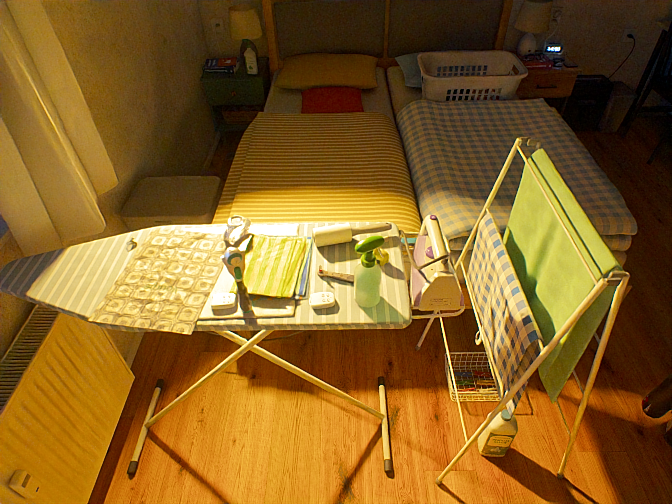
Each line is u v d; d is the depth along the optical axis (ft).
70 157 4.067
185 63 9.103
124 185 6.495
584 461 5.378
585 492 5.127
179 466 5.457
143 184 6.604
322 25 9.931
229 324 3.429
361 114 7.751
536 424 5.727
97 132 4.812
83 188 4.269
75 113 4.530
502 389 4.209
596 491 5.132
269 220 5.669
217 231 4.225
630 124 10.678
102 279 3.808
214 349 6.696
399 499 5.124
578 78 10.616
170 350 6.703
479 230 4.789
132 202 6.281
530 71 9.643
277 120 7.641
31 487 3.793
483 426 4.251
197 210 6.107
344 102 8.216
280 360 4.902
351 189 6.151
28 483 3.758
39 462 4.030
